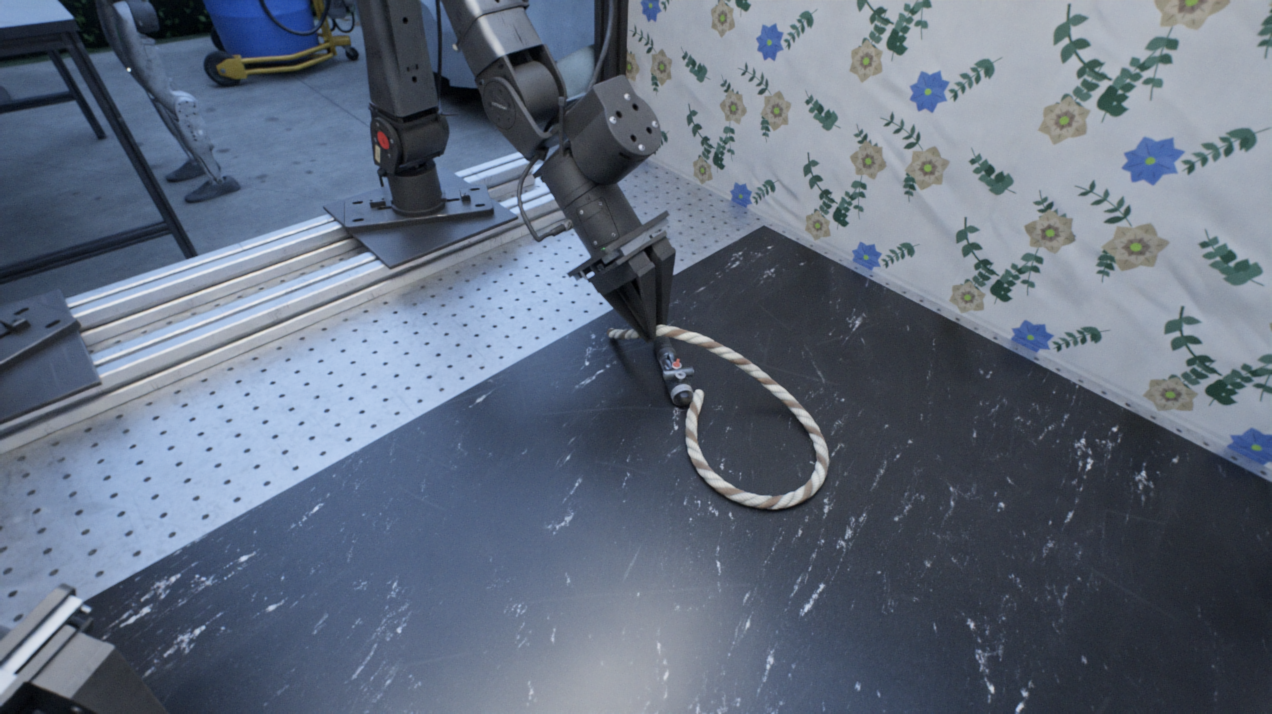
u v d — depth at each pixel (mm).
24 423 549
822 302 773
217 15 3209
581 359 671
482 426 593
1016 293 709
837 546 515
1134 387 663
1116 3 532
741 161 915
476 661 433
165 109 2200
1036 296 694
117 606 448
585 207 560
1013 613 479
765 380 621
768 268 824
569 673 430
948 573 502
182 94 2214
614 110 494
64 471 534
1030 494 566
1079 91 579
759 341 710
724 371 669
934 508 549
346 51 3692
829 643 455
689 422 596
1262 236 533
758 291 783
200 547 486
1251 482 590
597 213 561
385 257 722
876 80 714
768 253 852
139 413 587
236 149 2770
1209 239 560
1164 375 637
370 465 553
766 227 905
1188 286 587
